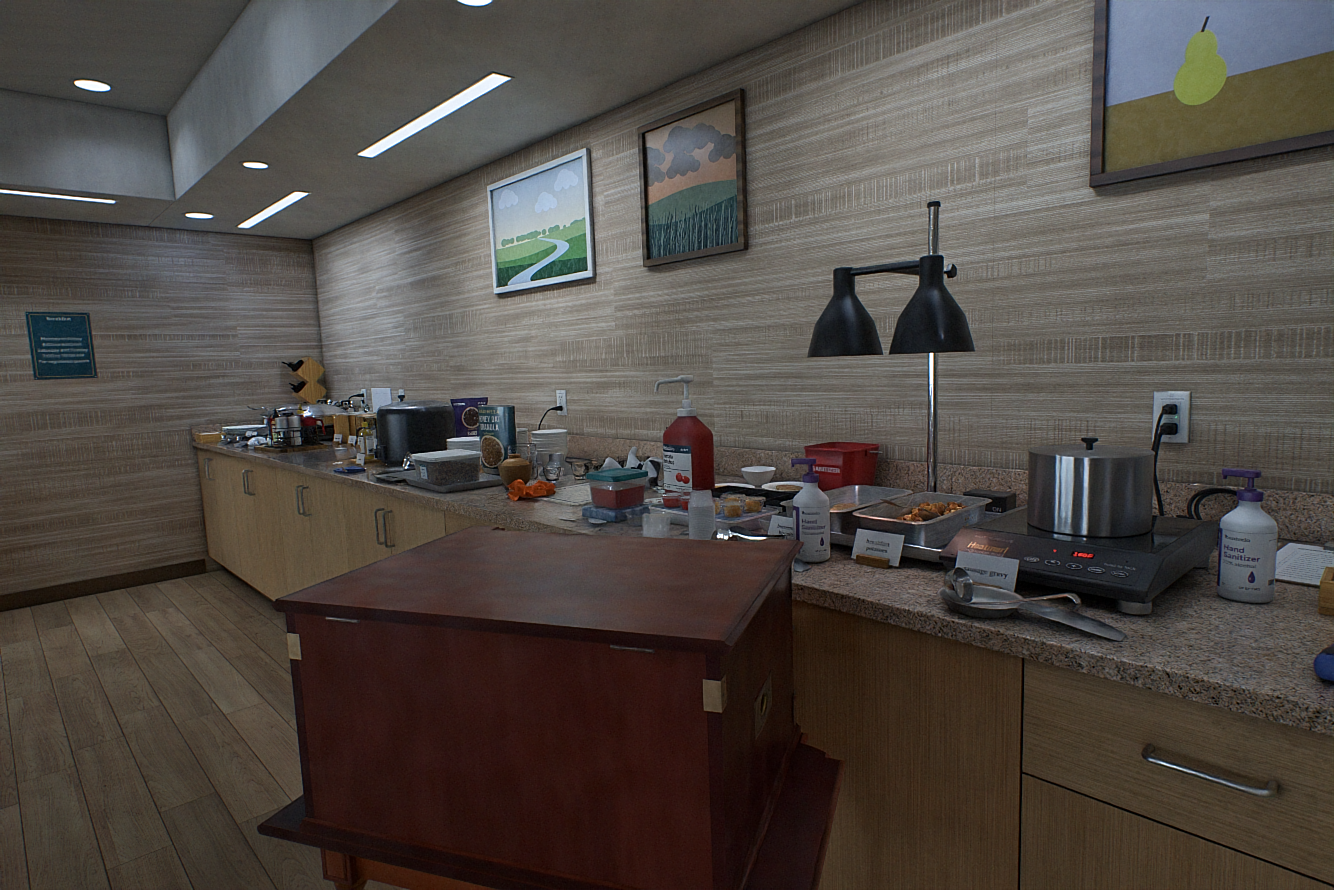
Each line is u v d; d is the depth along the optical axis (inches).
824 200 88.87
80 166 150.81
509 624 34.13
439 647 35.94
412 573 42.72
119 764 102.00
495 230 141.87
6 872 80.19
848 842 53.66
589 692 33.47
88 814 90.42
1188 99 61.90
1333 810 33.51
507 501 90.20
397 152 132.50
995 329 75.84
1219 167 61.20
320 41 94.62
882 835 51.44
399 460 125.87
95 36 122.37
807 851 37.20
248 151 128.72
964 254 77.32
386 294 181.61
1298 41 56.59
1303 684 34.76
